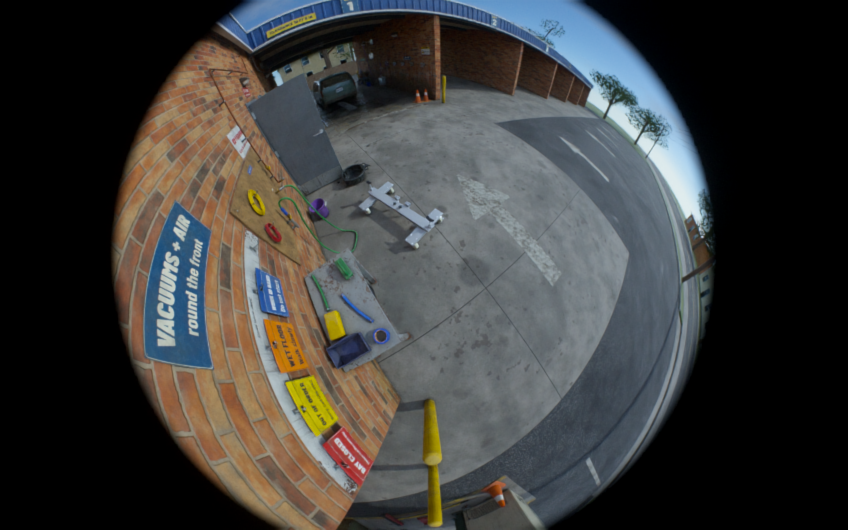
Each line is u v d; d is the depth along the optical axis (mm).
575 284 1782
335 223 2444
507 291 1867
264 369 410
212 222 434
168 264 145
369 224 2383
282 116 1433
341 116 4502
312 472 191
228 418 126
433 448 595
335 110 4999
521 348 1570
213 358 216
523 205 2378
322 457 287
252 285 610
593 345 1361
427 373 1570
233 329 372
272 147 1707
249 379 311
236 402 196
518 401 1294
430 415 1058
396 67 4459
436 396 1450
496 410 1291
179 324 136
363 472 316
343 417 603
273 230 1066
